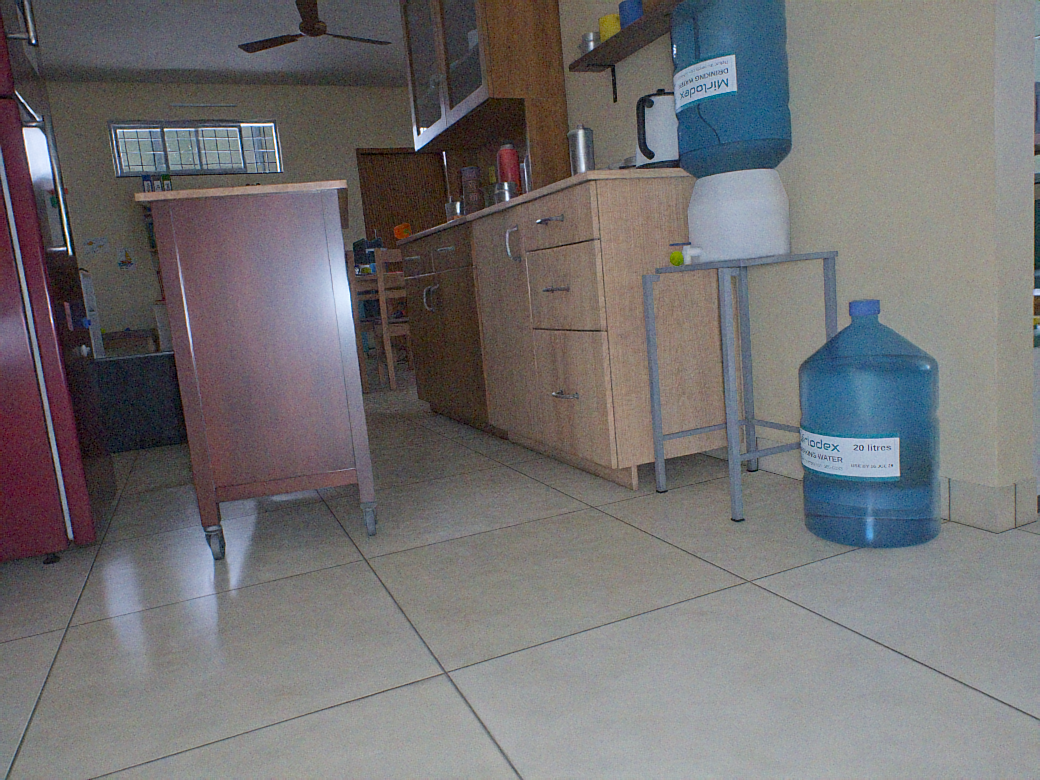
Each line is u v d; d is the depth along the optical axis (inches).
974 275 58.64
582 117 109.86
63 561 75.53
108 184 271.26
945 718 37.10
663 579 57.10
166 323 261.27
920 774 33.33
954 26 57.27
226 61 257.93
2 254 70.10
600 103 104.83
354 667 47.96
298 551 71.72
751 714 38.95
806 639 46.07
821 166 70.87
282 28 232.40
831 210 70.53
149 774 38.71
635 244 78.41
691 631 48.48
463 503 82.62
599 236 76.74
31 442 72.45
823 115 69.81
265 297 68.76
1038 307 149.72
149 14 212.18
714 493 77.56
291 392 70.27
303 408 70.68
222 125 286.72
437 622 53.37
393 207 316.08
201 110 281.04
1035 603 47.86
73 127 265.35
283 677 47.54
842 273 70.41
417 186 319.32
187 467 116.84
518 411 101.69
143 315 279.75
